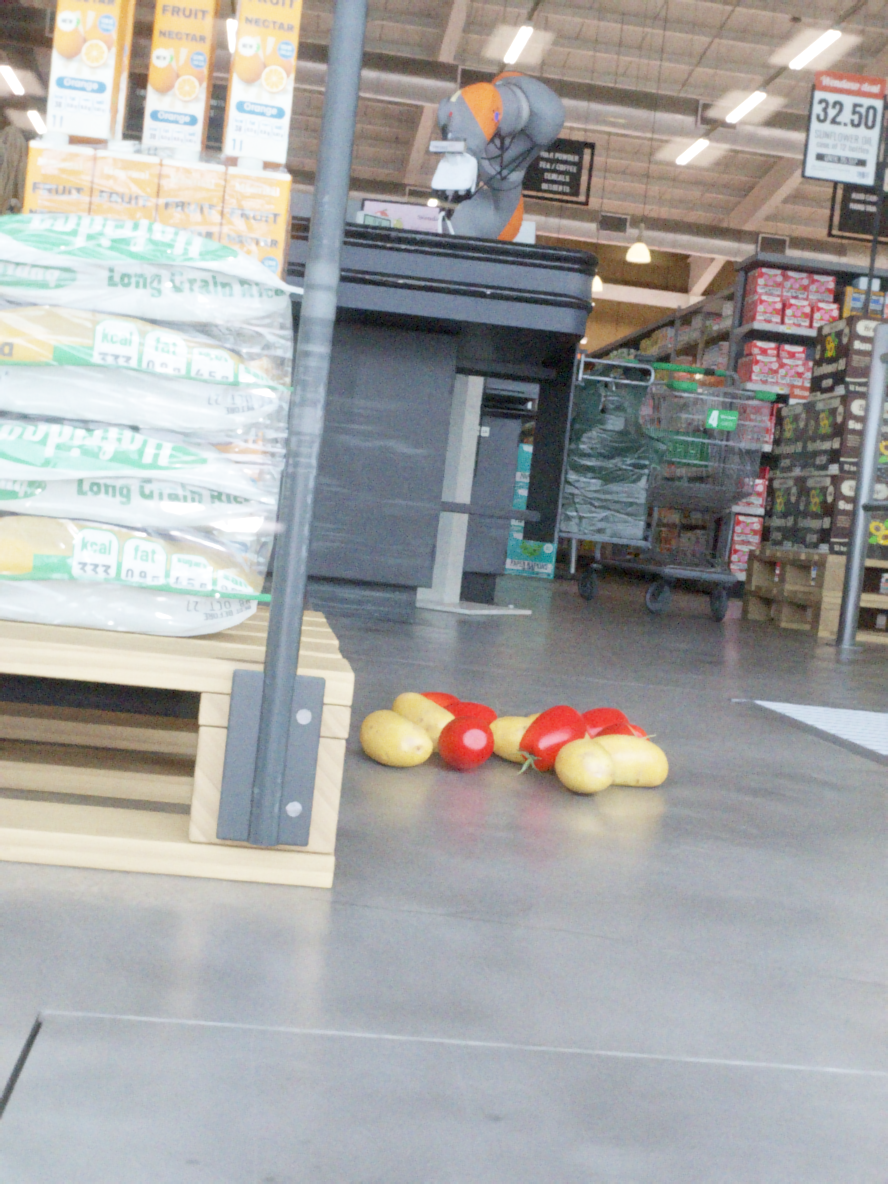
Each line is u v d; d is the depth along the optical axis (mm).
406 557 3844
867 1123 725
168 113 1827
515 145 4525
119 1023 749
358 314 3656
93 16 1721
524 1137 663
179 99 1827
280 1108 665
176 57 1824
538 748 1630
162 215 1726
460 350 4169
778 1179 648
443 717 1689
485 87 4108
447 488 4795
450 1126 666
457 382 4783
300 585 1026
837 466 5725
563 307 3555
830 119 6378
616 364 3731
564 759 1556
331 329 1021
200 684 1043
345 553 3828
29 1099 645
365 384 3810
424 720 1695
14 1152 593
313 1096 683
